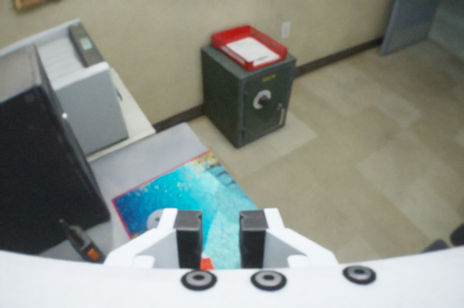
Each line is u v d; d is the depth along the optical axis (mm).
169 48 1478
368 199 1489
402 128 1859
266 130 1789
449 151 1709
